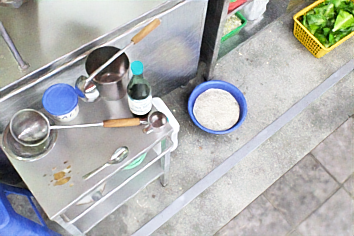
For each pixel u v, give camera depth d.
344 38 2.013
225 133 1.913
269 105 1.986
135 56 1.432
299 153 1.893
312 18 2.056
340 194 1.823
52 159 1.176
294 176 1.848
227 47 1.917
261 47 2.121
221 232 1.729
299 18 2.099
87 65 1.174
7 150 1.126
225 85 1.915
